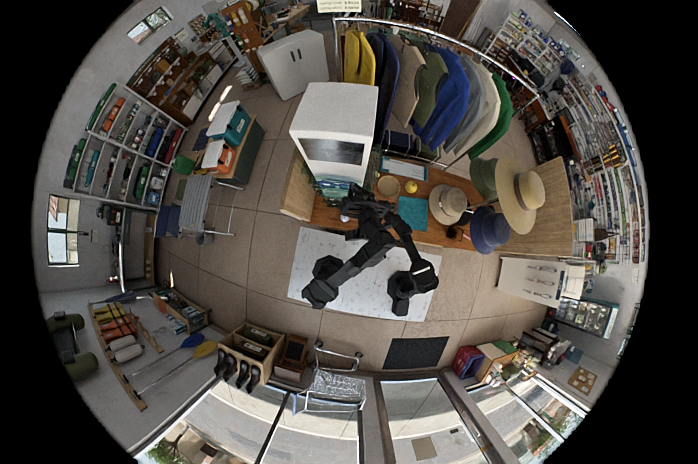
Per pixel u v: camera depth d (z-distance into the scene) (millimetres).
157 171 1846
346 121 285
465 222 918
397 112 864
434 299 1604
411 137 1507
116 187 964
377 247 360
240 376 950
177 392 463
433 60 418
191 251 1831
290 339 1581
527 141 1597
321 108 291
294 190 639
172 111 1471
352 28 1001
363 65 539
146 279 1696
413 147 1613
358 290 950
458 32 1636
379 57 488
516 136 1624
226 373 917
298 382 1208
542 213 425
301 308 1690
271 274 1733
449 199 771
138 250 1609
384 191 969
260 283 1734
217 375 893
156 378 425
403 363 1560
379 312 932
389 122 1764
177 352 902
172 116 1606
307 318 1678
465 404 753
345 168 455
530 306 1424
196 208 1195
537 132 1327
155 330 886
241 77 1656
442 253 1633
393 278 933
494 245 578
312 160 430
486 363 1093
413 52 408
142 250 1712
